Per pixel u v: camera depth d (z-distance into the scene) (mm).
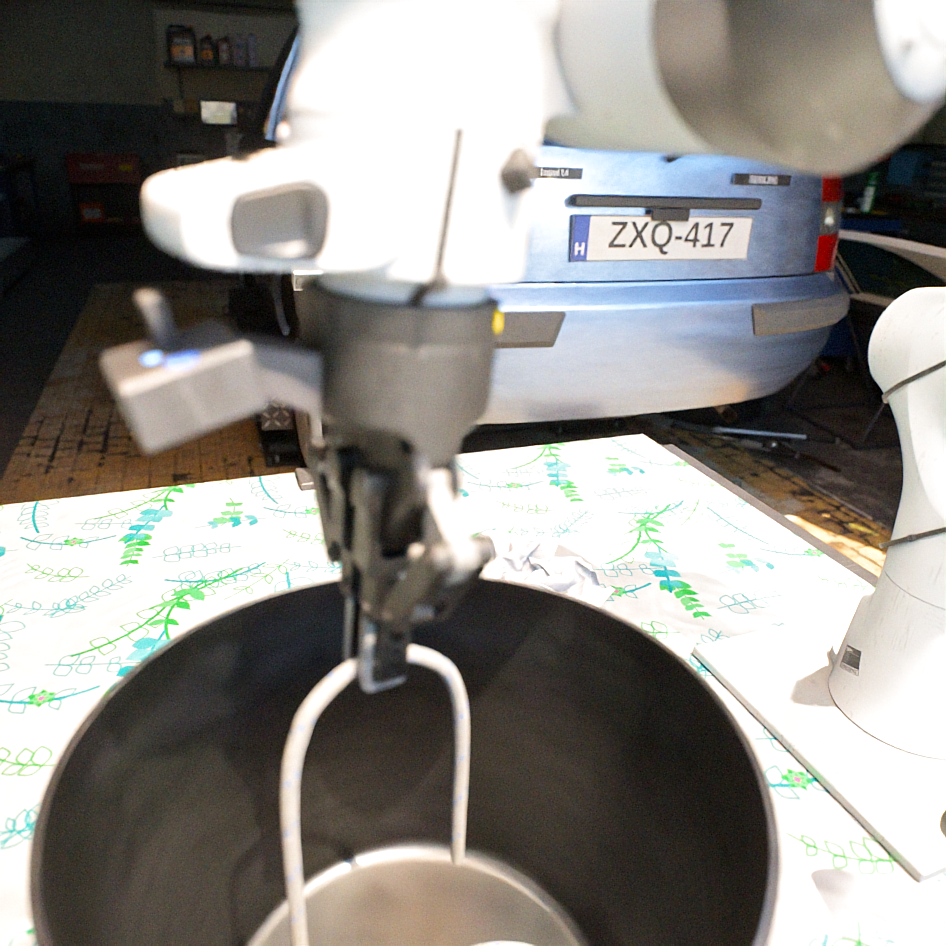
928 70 198
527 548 934
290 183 214
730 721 379
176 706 426
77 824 339
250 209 212
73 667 736
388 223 228
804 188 1996
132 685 394
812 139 212
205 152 6884
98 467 3008
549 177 1718
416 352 254
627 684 461
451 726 534
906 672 652
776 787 633
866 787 621
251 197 210
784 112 205
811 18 186
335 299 252
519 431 3558
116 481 2898
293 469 3067
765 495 3016
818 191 2032
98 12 8529
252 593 867
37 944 262
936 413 601
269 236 217
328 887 528
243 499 1084
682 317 1917
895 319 632
